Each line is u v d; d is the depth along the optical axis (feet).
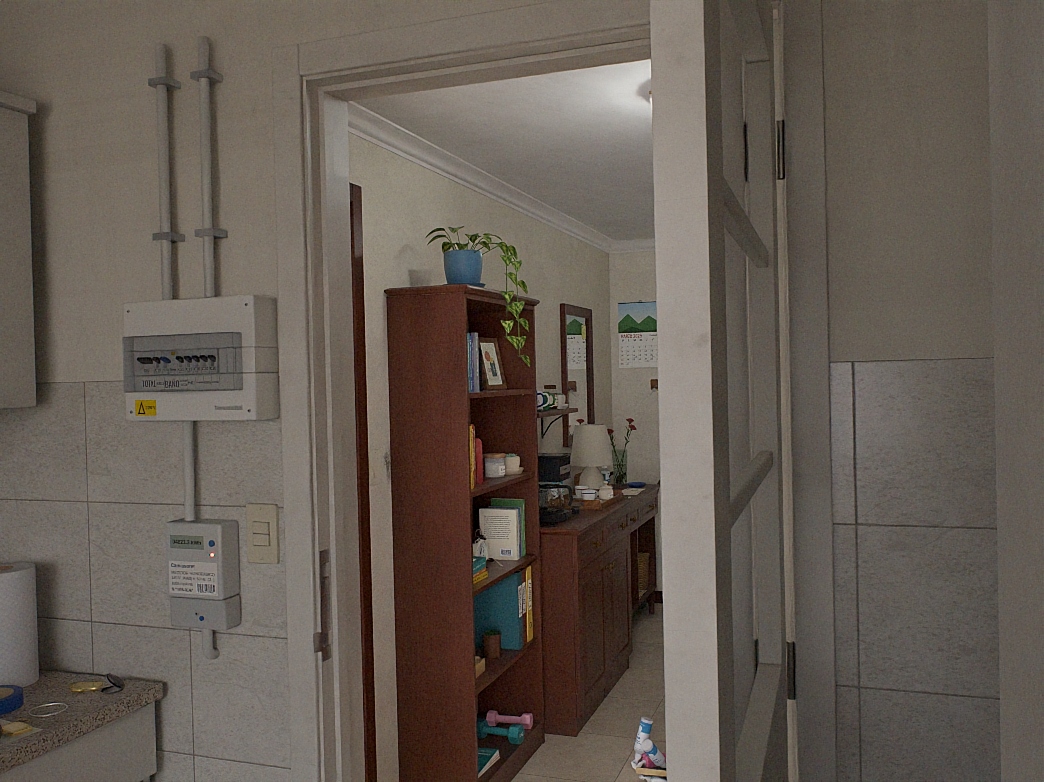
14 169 6.083
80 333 6.336
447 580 10.270
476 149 11.551
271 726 5.876
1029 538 1.454
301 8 5.698
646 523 18.975
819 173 4.654
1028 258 1.417
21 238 6.125
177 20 6.012
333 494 5.845
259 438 5.863
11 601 5.959
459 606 10.227
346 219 6.126
